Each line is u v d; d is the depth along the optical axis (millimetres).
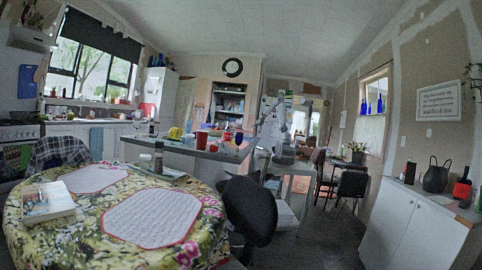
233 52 3472
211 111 3724
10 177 692
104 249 322
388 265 775
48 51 1126
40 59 1147
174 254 376
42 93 1279
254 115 3541
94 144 1779
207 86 3674
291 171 1567
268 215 615
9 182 673
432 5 703
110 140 2097
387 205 1047
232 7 2080
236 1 1944
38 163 590
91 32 1785
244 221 738
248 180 783
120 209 534
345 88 3342
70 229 331
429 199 614
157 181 878
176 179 961
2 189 582
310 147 6460
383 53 1821
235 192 823
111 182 726
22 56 877
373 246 1048
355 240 1540
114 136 2148
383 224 1023
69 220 364
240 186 804
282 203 1971
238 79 3529
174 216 584
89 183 643
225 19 2386
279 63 3682
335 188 3236
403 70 1417
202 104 3706
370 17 1573
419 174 1099
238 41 3027
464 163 583
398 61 1496
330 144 4025
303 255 1362
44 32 972
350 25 1884
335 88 4012
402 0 1053
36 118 1185
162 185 841
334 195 2971
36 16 758
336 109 3853
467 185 477
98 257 287
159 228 492
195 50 3569
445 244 387
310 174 1588
